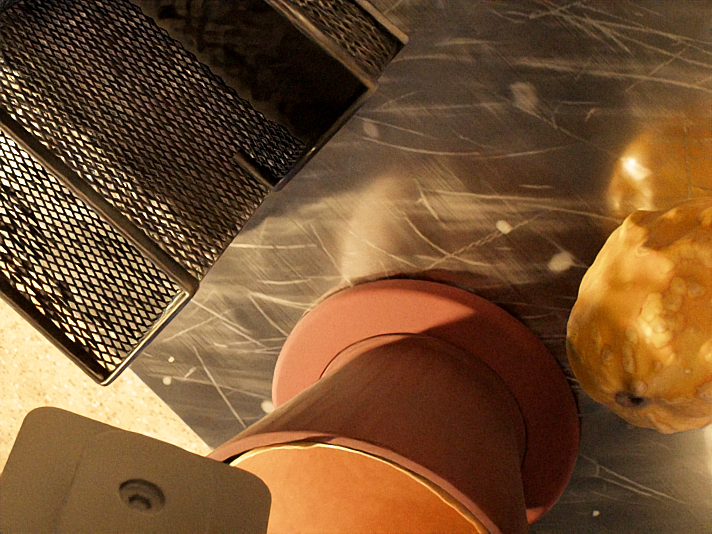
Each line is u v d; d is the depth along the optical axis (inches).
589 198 15.91
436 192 16.87
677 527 17.38
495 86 15.84
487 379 17.30
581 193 15.93
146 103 16.33
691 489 17.02
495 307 17.09
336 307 18.01
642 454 17.15
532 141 15.94
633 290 13.74
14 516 5.92
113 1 17.37
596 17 14.86
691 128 14.90
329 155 17.36
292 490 18.19
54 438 6.40
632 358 13.68
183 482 5.94
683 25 14.42
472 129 16.24
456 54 15.90
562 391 16.98
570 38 15.13
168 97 16.64
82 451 5.96
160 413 68.72
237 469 6.51
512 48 15.52
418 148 16.71
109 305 16.67
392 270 17.71
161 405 68.43
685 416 13.95
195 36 17.44
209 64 17.53
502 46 15.57
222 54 17.37
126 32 17.07
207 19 17.24
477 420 15.96
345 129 17.08
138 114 16.11
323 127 16.99
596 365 14.09
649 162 15.34
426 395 15.94
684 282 13.40
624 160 15.48
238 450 15.33
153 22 17.54
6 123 14.73
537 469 17.66
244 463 16.99
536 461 17.61
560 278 16.58
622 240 14.47
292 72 17.02
